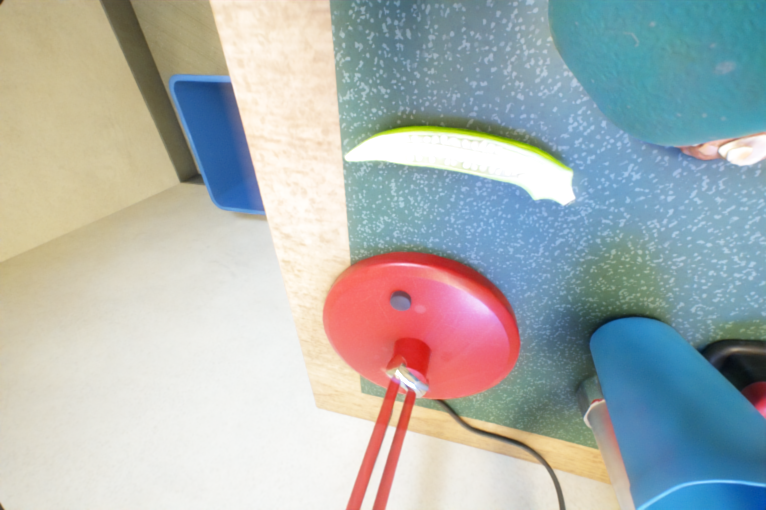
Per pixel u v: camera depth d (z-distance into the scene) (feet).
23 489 1.077
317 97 0.547
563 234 0.586
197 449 1.177
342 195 0.654
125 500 1.054
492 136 0.488
